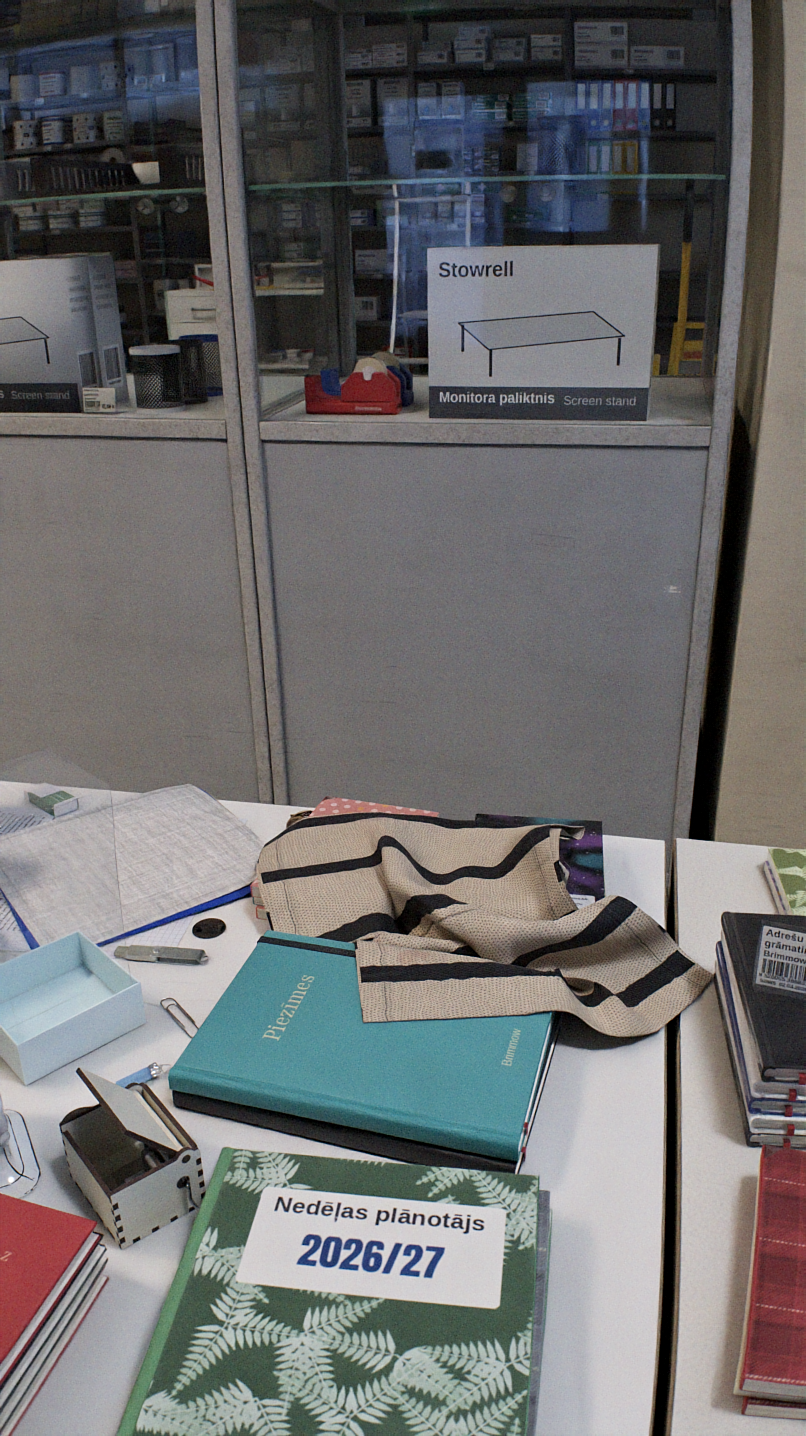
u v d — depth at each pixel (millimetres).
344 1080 635
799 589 1600
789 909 809
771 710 1684
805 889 827
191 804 1002
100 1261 542
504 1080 631
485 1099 618
